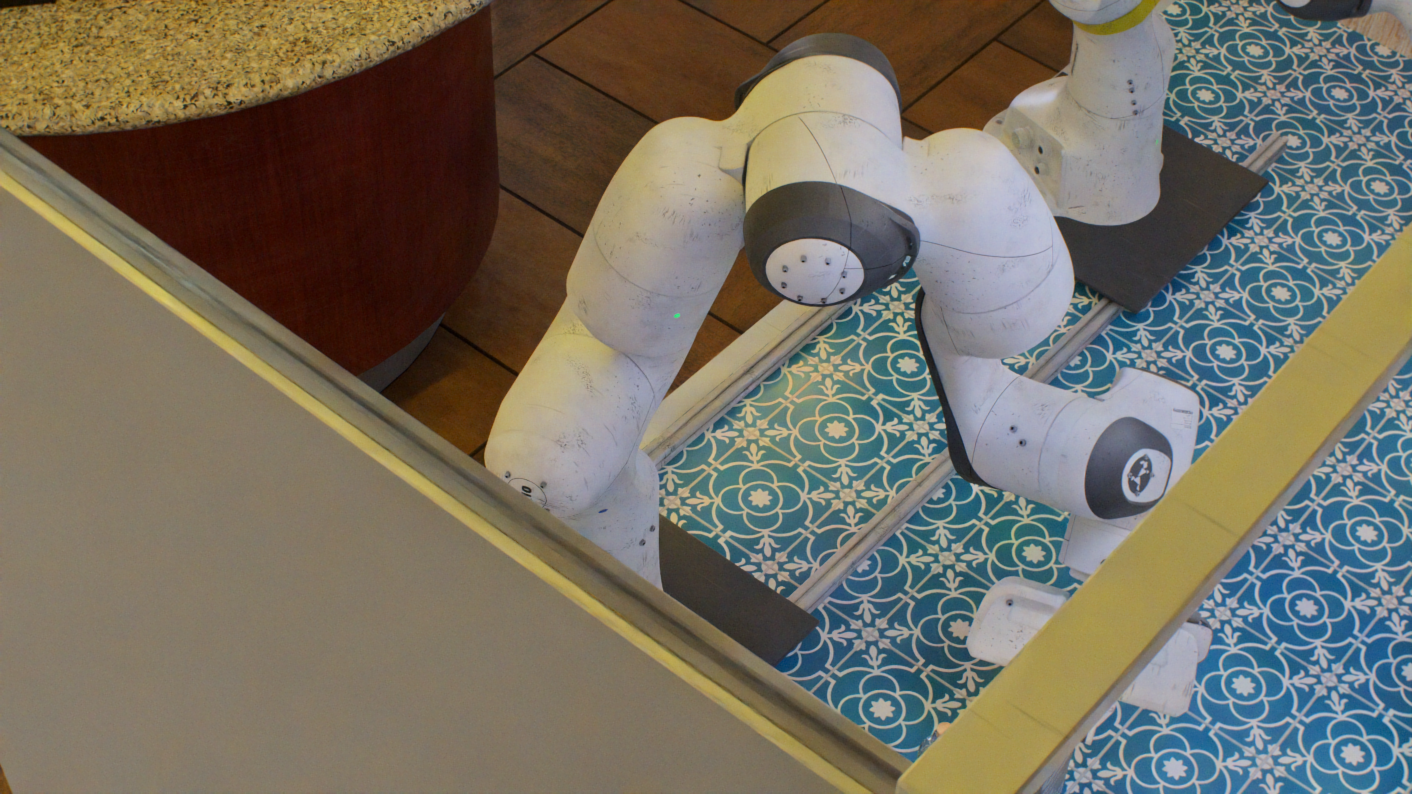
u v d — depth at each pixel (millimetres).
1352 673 2047
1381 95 2647
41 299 1018
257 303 3013
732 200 1556
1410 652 2064
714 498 2185
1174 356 2330
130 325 960
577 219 3697
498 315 3539
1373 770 1971
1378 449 2244
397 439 872
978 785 746
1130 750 1986
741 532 2156
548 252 3641
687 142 1554
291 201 2915
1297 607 2101
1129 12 2198
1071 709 768
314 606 999
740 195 1560
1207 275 2417
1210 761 1978
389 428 881
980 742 758
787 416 2262
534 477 1697
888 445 2237
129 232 952
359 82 2859
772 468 2213
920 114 3901
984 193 1522
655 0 4118
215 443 969
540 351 1762
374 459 866
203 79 2522
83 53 2556
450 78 3044
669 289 1604
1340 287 2409
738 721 786
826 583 2089
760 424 2254
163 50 2559
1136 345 2341
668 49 4016
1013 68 3999
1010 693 772
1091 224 2431
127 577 1162
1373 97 2644
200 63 2542
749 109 1574
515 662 885
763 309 3557
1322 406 870
